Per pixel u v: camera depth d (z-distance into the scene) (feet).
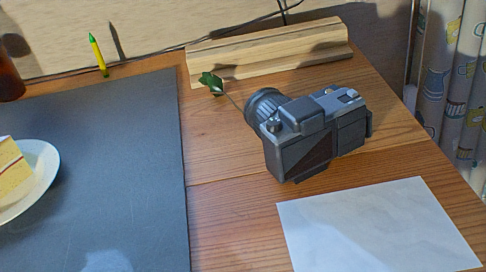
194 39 2.951
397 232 1.453
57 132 2.301
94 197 1.831
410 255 1.375
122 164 1.981
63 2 2.710
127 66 2.850
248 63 2.511
